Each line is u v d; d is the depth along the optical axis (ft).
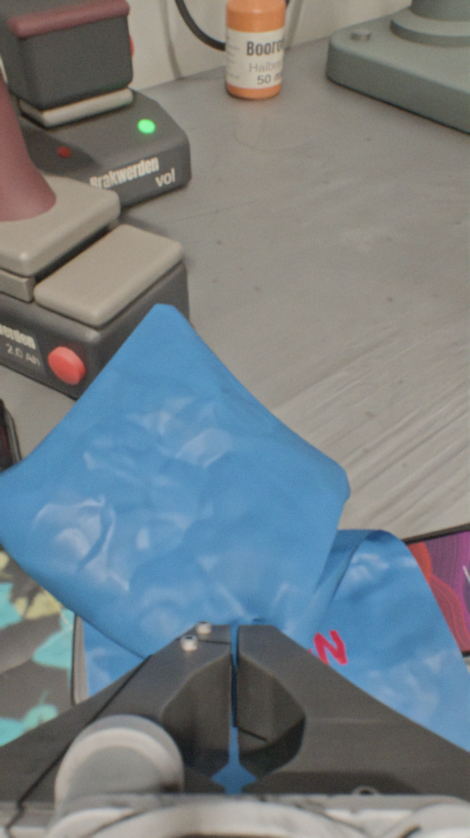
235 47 1.605
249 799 0.221
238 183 1.367
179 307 0.935
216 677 0.454
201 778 0.302
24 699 0.623
